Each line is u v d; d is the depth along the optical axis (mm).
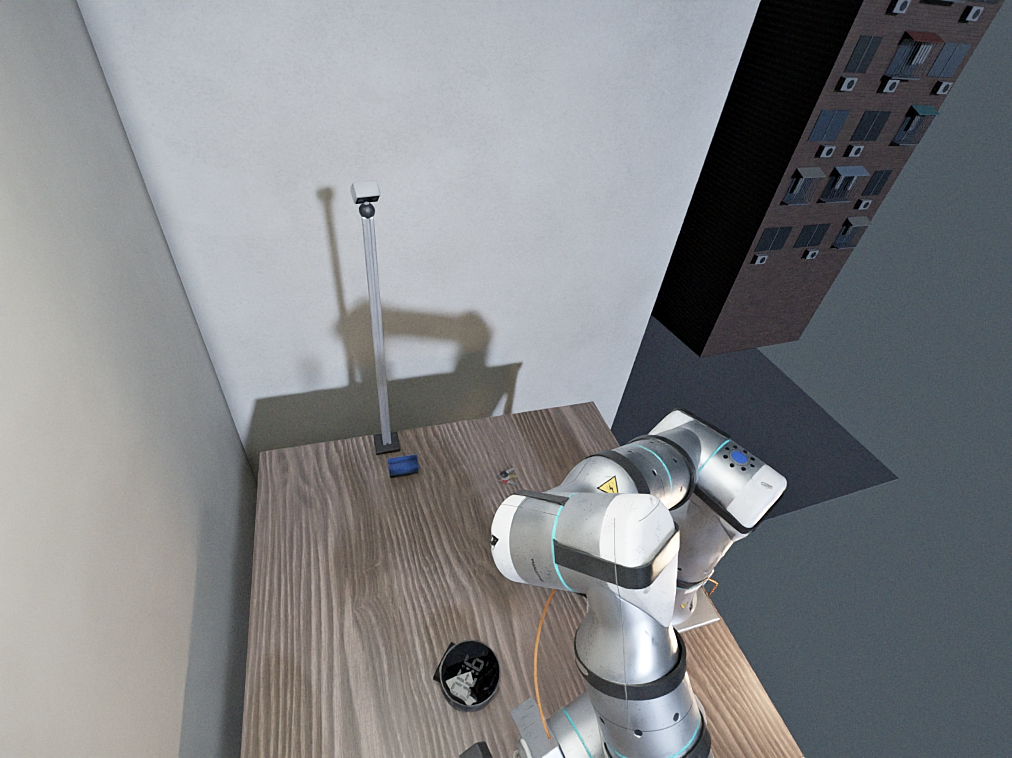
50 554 556
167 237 1175
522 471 1264
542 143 1331
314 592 991
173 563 904
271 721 830
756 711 914
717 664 968
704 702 916
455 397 1852
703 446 795
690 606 1025
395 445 1269
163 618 824
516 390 1940
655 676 471
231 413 1562
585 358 1953
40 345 602
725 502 762
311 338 1483
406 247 1395
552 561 496
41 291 623
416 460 1214
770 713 914
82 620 597
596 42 1212
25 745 473
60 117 748
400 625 962
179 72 989
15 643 481
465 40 1117
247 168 1137
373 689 879
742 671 963
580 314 1789
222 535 1247
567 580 493
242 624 1298
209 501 1184
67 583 579
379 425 1814
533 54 1182
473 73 1166
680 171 1535
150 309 997
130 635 706
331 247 1323
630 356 2038
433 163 1269
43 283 630
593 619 502
